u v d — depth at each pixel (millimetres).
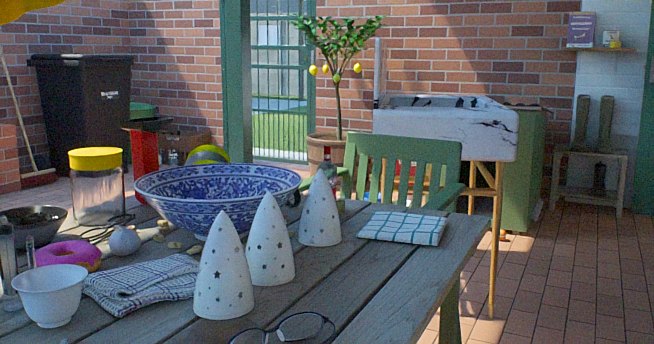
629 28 3814
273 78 13874
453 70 4361
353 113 4775
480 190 2223
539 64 4094
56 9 4884
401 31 4487
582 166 4080
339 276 856
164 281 799
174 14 5404
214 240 718
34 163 4399
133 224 1102
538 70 4103
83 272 719
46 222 935
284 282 827
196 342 661
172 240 1011
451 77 4376
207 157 1260
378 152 1955
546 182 4202
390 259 929
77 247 868
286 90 13775
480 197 3970
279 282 822
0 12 1537
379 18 4163
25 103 4694
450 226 1109
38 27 4740
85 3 5157
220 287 712
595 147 3788
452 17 4302
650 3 3735
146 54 5628
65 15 4974
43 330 681
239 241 735
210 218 919
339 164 4291
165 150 5388
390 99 2758
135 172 1205
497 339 2145
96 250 863
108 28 5425
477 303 2450
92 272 849
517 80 4175
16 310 731
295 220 1141
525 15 4082
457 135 2174
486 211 3650
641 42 3796
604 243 3242
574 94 4027
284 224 837
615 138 3959
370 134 1962
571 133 4076
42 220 967
